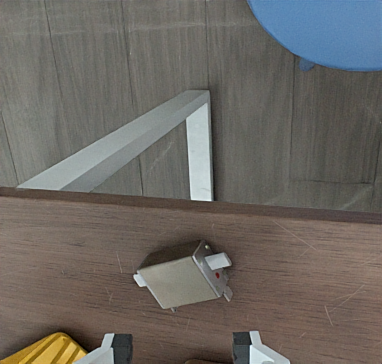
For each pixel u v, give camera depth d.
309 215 0.340
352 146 1.038
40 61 1.141
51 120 1.209
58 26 1.088
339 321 0.365
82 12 1.058
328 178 1.086
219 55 1.022
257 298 0.376
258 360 0.249
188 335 0.414
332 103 1.007
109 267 0.402
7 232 0.414
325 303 0.361
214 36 1.007
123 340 0.261
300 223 0.335
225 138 1.107
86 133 1.200
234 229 0.352
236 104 1.062
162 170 1.191
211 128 1.105
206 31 1.007
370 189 1.072
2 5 1.100
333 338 0.374
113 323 0.432
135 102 1.125
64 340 0.457
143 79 1.093
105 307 0.425
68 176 0.534
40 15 1.087
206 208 0.358
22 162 1.295
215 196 1.186
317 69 0.983
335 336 0.373
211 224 0.355
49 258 0.416
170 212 0.360
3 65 1.172
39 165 1.285
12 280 0.441
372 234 0.325
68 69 1.131
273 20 0.547
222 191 1.174
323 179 1.090
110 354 0.253
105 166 0.595
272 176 1.120
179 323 0.411
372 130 1.011
